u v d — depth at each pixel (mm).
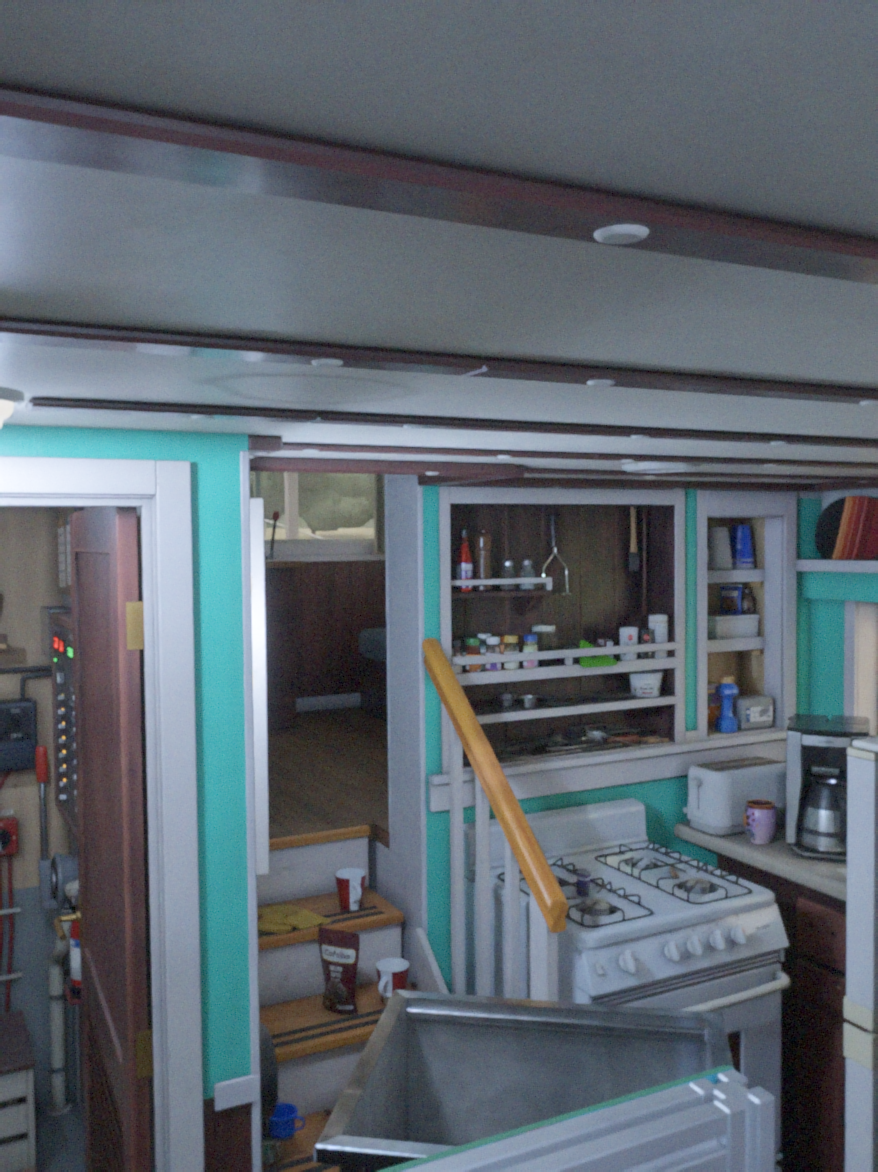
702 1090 675
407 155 458
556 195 489
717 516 3289
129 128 401
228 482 1639
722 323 827
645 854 2952
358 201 483
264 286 692
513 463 2348
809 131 435
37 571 3256
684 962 2440
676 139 443
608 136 439
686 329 850
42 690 3274
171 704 1596
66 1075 3345
